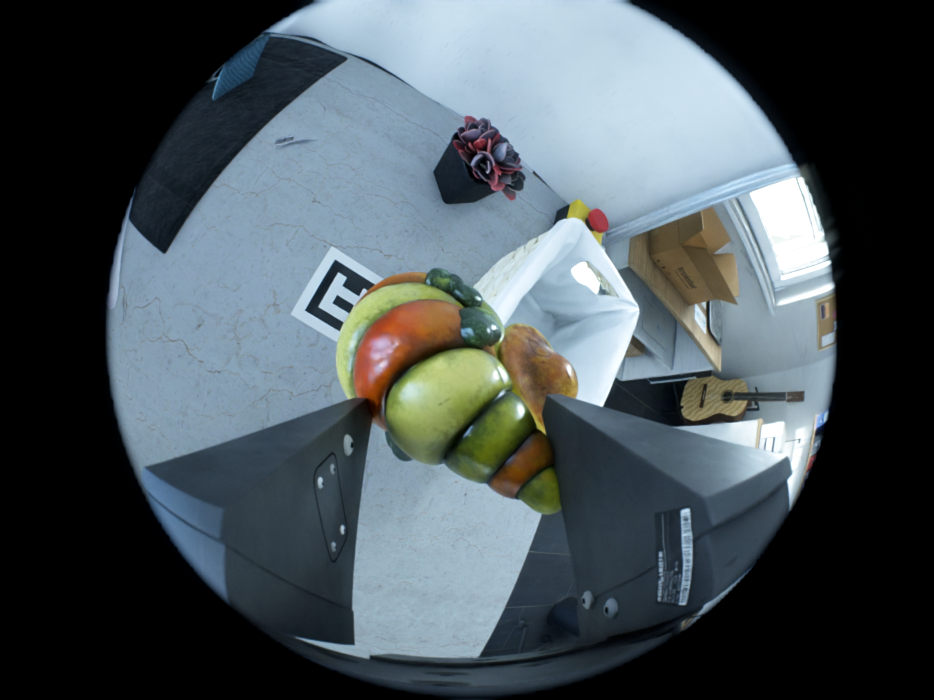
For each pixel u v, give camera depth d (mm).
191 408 260
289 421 82
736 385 1764
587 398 361
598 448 75
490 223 503
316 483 67
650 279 972
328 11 310
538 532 1361
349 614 67
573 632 1130
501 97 460
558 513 1436
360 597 309
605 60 340
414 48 400
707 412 1804
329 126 387
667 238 957
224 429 278
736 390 1743
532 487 105
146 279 239
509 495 109
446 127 492
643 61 310
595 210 524
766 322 1389
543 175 581
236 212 313
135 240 223
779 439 1211
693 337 1126
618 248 1016
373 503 349
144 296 237
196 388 268
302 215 358
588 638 59
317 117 378
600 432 75
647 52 291
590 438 81
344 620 62
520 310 486
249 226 321
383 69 629
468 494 412
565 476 98
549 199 588
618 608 51
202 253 287
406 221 430
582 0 239
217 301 294
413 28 362
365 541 333
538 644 1246
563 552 1420
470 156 388
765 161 324
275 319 328
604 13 250
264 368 314
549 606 1325
